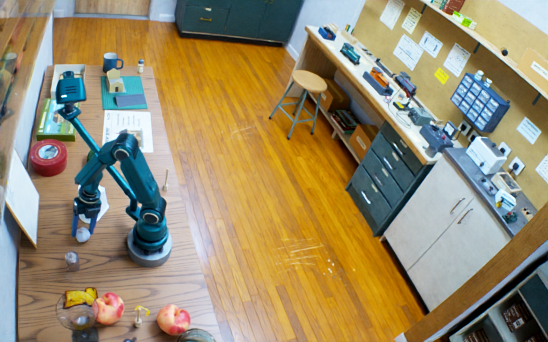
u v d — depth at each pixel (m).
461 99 2.375
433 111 2.643
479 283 1.507
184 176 2.529
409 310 2.202
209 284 1.979
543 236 1.219
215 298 1.926
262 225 2.410
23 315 0.865
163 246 1.147
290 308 2.007
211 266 2.070
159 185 1.393
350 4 3.496
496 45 2.081
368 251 2.499
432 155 2.117
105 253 1.110
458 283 1.937
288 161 2.980
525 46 1.881
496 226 1.719
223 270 2.073
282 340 1.844
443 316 1.692
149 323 0.989
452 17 2.196
